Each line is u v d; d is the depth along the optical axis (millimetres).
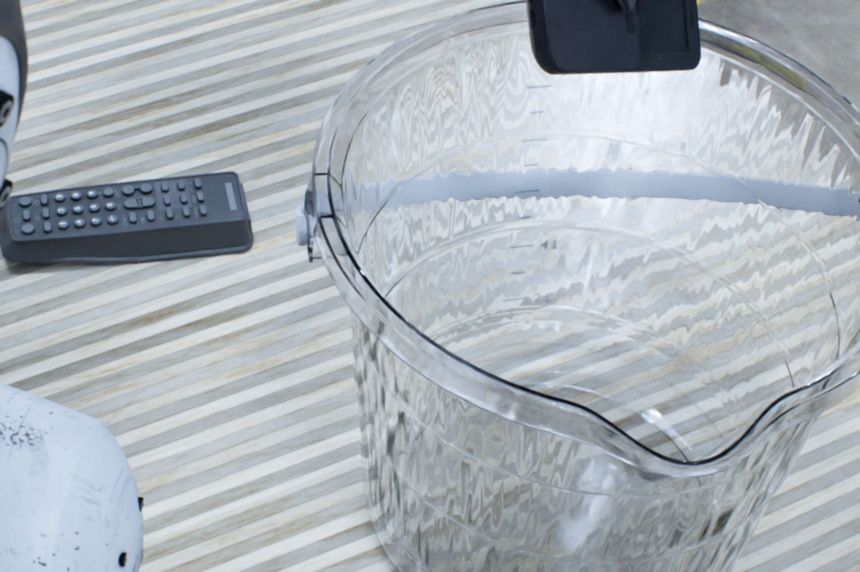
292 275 1277
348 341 1240
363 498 1153
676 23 940
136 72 1407
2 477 643
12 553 637
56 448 656
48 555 639
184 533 1123
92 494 655
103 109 1375
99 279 1259
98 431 678
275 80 1414
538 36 852
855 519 1173
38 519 640
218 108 1387
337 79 1421
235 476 1156
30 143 1344
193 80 1406
